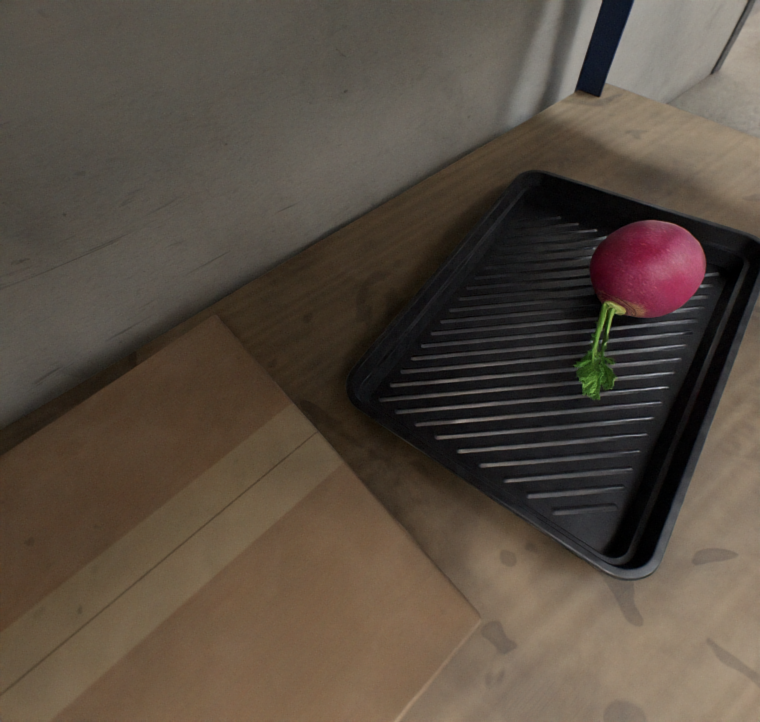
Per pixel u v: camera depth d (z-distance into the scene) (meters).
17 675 0.182
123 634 0.186
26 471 0.234
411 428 0.404
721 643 0.295
